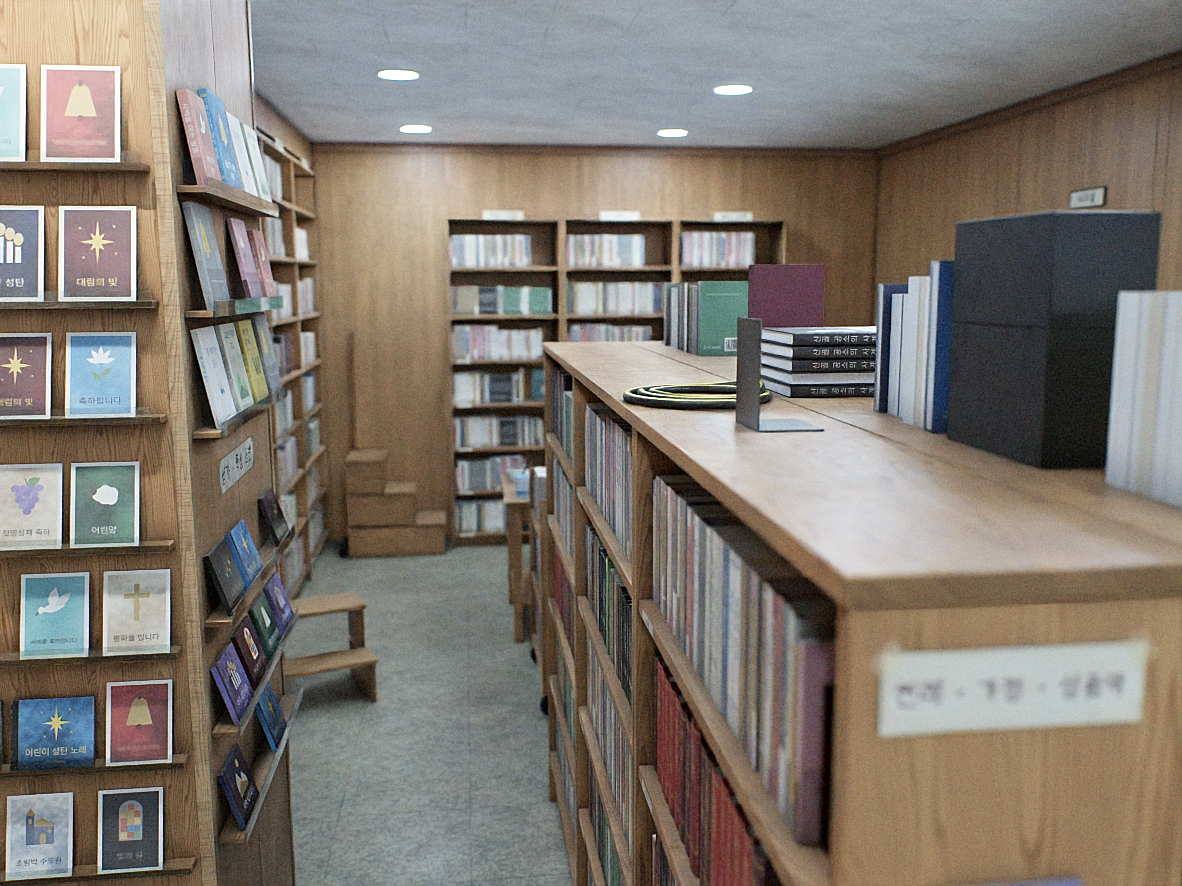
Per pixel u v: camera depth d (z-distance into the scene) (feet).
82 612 6.115
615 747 7.008
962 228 4.148
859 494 3.224
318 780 12.606
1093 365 3.608
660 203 23.985
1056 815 2.522
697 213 24.128
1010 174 18.636
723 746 3.705
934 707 2.430
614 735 7.028
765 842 3.150
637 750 5.553
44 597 6.097
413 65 14.802
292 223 20.020
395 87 16.469
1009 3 11.598
